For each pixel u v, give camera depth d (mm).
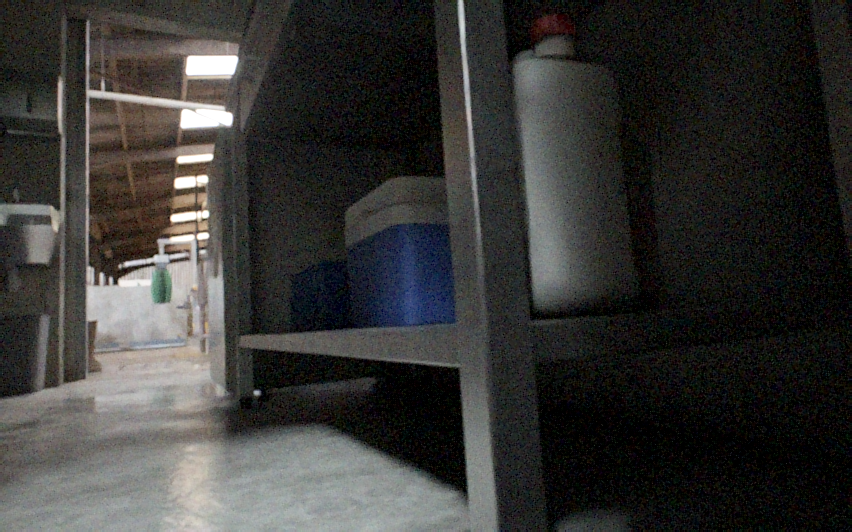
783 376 759
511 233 380
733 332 478
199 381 2512
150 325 12716
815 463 671
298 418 1269
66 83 3120
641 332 429
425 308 913
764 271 781
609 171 504
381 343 538
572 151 491
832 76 649
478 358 367
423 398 1462
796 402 744
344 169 1813
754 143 791
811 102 722
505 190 382
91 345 3928
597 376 1082
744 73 803
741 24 806
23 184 2820
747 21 798
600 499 592
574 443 852
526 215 489
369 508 613
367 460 831
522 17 980
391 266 935
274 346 1043
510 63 594
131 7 3158
